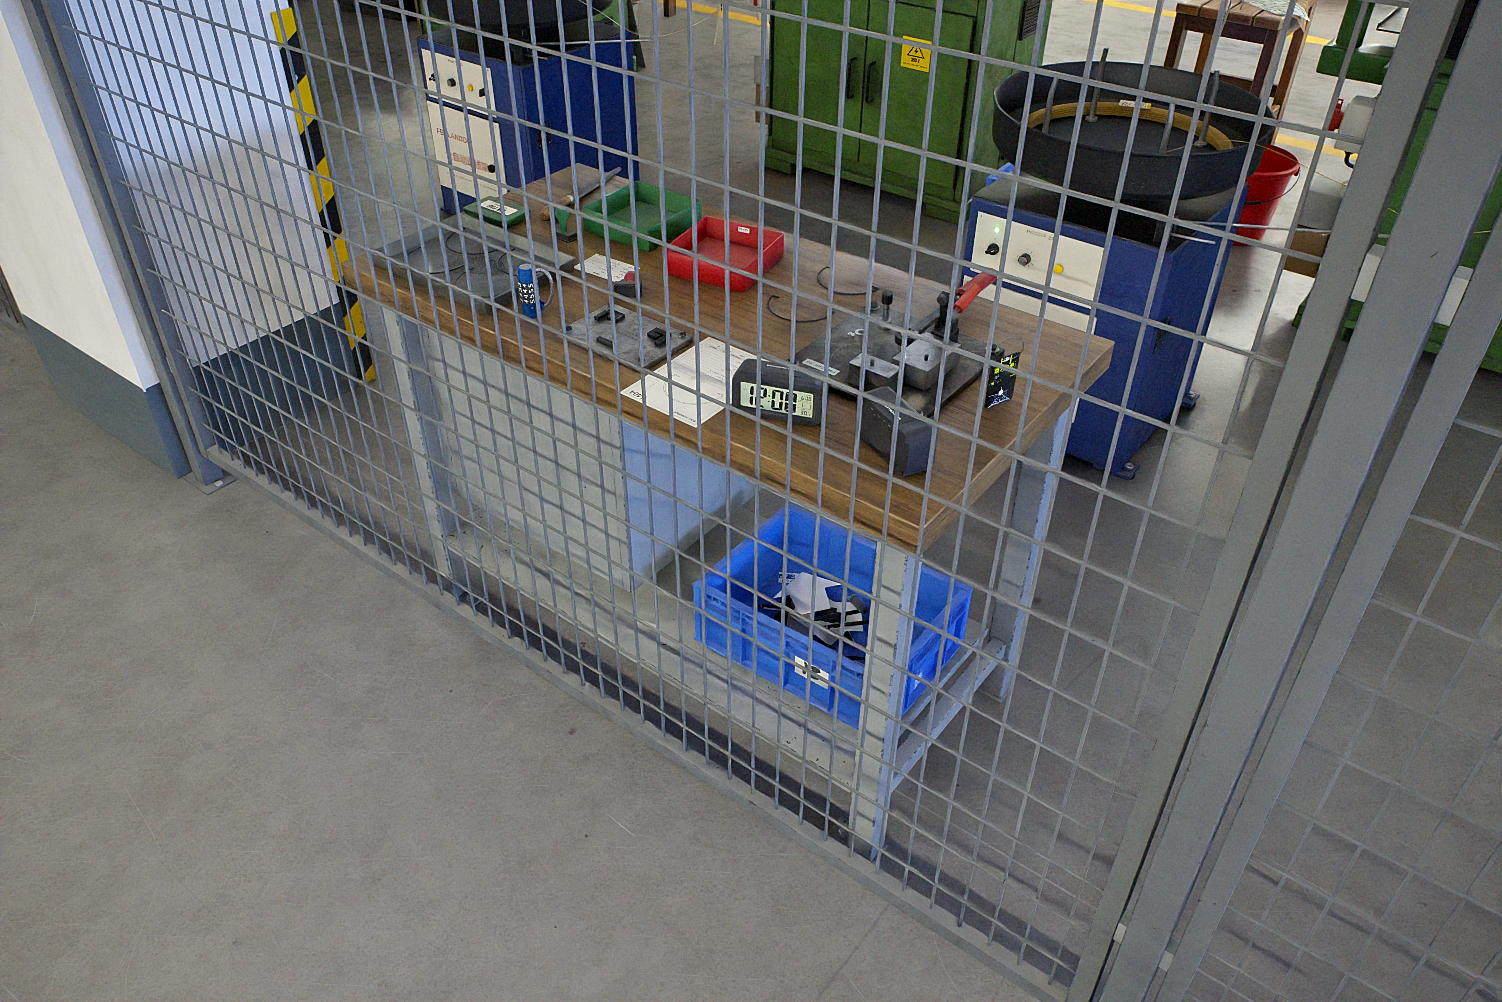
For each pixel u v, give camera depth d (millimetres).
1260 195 3777
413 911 1891
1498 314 857
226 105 2566
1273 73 887
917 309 1894
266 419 2970
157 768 2122
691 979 1800
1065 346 1801
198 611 2456
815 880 1943
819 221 4058
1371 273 902
